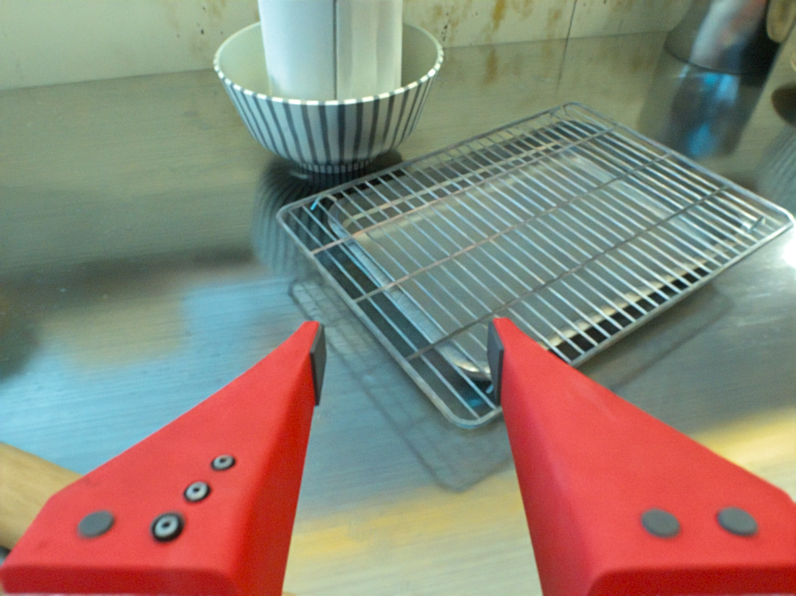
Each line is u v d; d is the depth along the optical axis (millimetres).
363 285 414
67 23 618
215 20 648
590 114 590
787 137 560
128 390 350
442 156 534
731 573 64
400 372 359
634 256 433
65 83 647
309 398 121
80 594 69
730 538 67
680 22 675
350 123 431
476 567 276
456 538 286
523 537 286
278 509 90
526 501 100
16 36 616
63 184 505
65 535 71
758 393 346
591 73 659
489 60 683
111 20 625
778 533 67
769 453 318
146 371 360
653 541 67
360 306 399
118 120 585
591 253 436
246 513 75
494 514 295
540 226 459
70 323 388
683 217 454
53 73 651
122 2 615
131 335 381
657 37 736
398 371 359
